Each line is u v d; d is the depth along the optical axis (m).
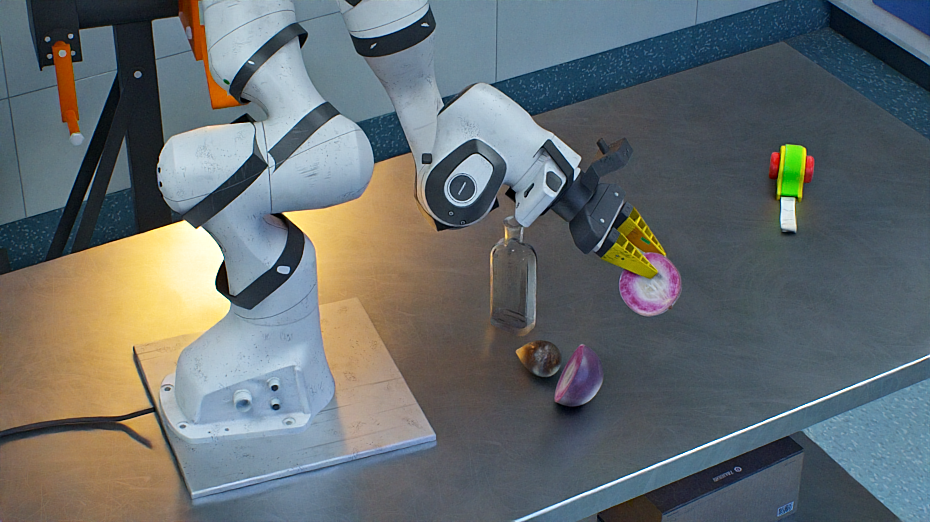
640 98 3.165
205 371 2.433
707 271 2.768
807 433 3.887
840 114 3.128
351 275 2.754
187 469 2.397
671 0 4.948
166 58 4.264
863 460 3.820
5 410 2.505
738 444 2.487
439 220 2.495
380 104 4.633
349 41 4.495
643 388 2.550
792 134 3.076
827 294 2.724
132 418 2.493
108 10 3.604
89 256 2.789
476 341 2.630
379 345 2.605
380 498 2.372
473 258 2.791
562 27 4.806
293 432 2.454
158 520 2.337
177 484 2.390
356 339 2.615
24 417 2.493
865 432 3.890
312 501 2.366
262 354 2.420
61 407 2.510
